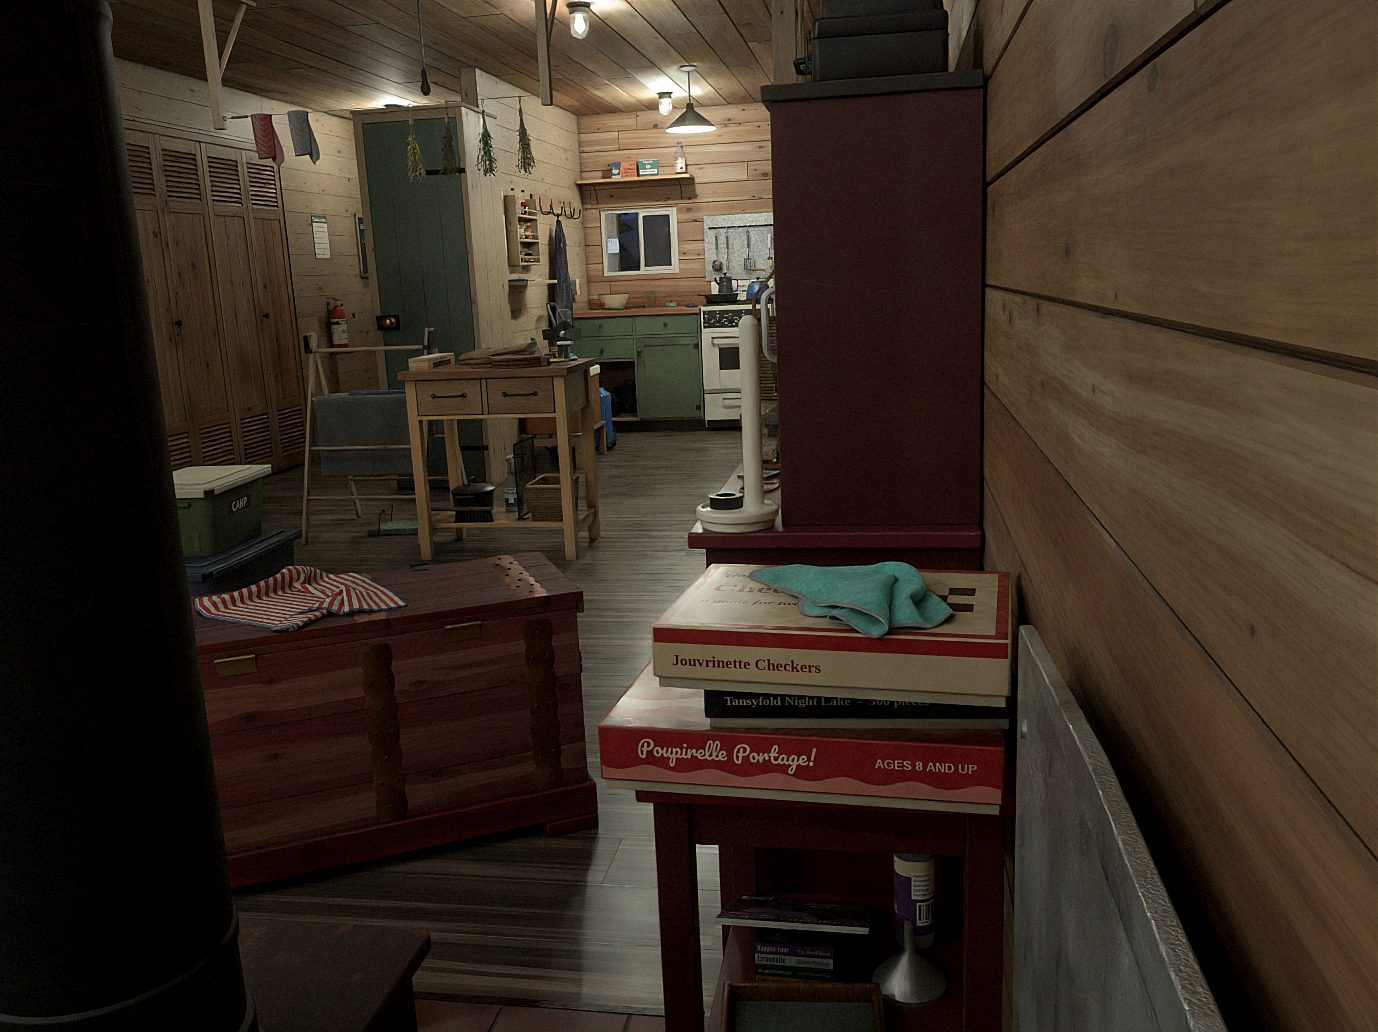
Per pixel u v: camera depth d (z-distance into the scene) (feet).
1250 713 1.451
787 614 3.677
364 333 27.819
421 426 15.476
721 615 3.698
